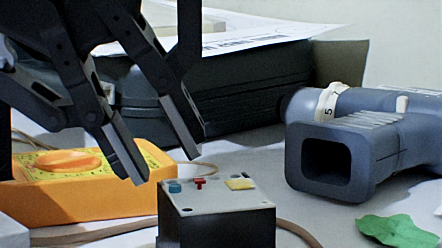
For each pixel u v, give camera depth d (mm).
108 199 659
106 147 494
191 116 490
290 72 919
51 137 865
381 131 714
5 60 479
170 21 872
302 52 928
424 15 863
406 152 742
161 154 698
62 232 639
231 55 863
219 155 826
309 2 970
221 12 1006
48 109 481
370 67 920
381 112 771
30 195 636
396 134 731
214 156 823
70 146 839
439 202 722
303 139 713
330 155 750
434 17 855
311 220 676
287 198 721
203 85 842
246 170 786
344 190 700
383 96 803
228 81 863
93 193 653
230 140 874
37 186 637
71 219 652
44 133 878
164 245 471
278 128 921
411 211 701
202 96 841
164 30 845
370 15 911
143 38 467
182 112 489
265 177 769
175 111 485
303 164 722
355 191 694
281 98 881
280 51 907
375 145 685
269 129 916
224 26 879
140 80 803
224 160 812
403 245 619
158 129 817
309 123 708
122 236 635
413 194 739
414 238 636
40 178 646
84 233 618
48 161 690
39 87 498
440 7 849
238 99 873
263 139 881
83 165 686
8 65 482
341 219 680
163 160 688
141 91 805
